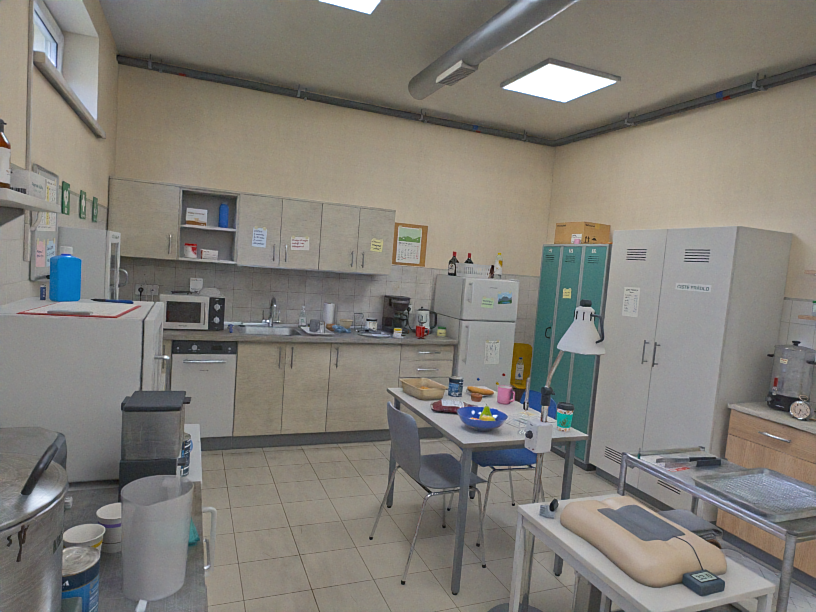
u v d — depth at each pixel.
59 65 3.042
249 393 4.050
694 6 2.677
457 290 4.719
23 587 0.657
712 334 3.242
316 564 2.665
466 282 4.590
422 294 5.128
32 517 0.656
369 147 4.795
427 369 4.549
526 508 1.841
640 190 4.460
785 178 3.369
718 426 3.241
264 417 4.112
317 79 4.229
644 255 3.755
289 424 4.192
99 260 2.430
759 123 3.540
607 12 2.806
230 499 3.286
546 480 3.989
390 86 4.259
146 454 1.225
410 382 3.297
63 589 0.850
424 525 3.151
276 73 4.164
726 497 1.696
